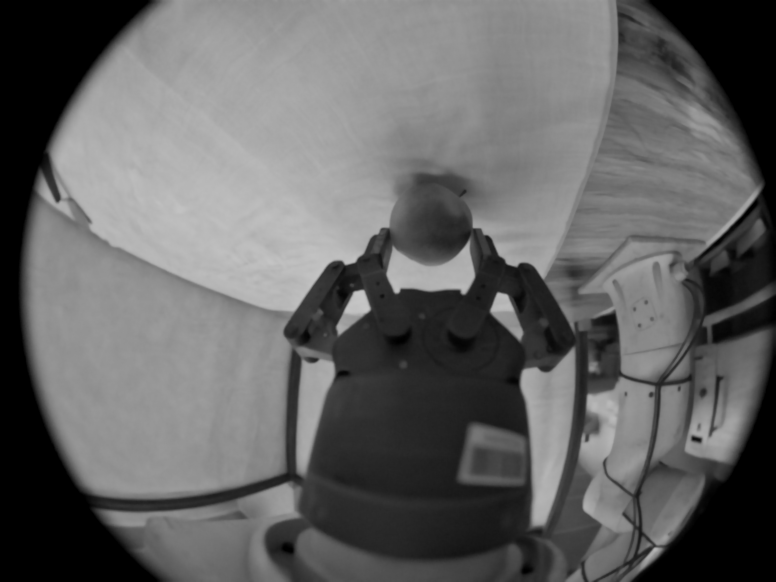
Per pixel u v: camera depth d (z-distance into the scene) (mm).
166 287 453
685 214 77
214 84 55
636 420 125
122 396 217
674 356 104
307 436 871
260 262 321
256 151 110
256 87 69
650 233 129
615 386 1552
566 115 72
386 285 102
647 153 61
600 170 97
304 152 123
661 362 118
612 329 1688
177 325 489
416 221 126
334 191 164
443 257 139
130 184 96
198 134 85
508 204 158
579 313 487
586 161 95
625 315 193
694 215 68
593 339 1858
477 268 135
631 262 174
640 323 162
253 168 127
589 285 269
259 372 805
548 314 85
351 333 90
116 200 105
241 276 409
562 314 84
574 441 448
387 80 76
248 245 264
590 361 1742
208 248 274
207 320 605
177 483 266
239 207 179
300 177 143
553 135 88
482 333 84
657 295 141
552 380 601
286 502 808
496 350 77
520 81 63
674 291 121
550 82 57
